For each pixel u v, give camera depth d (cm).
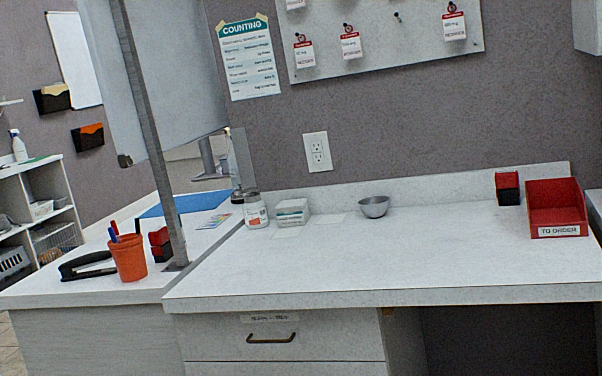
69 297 139.2
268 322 120.6
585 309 152.3
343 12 147.6
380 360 115.4
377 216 150.6
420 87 148.6
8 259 408.5
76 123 541.0
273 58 157.6
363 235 140.0
